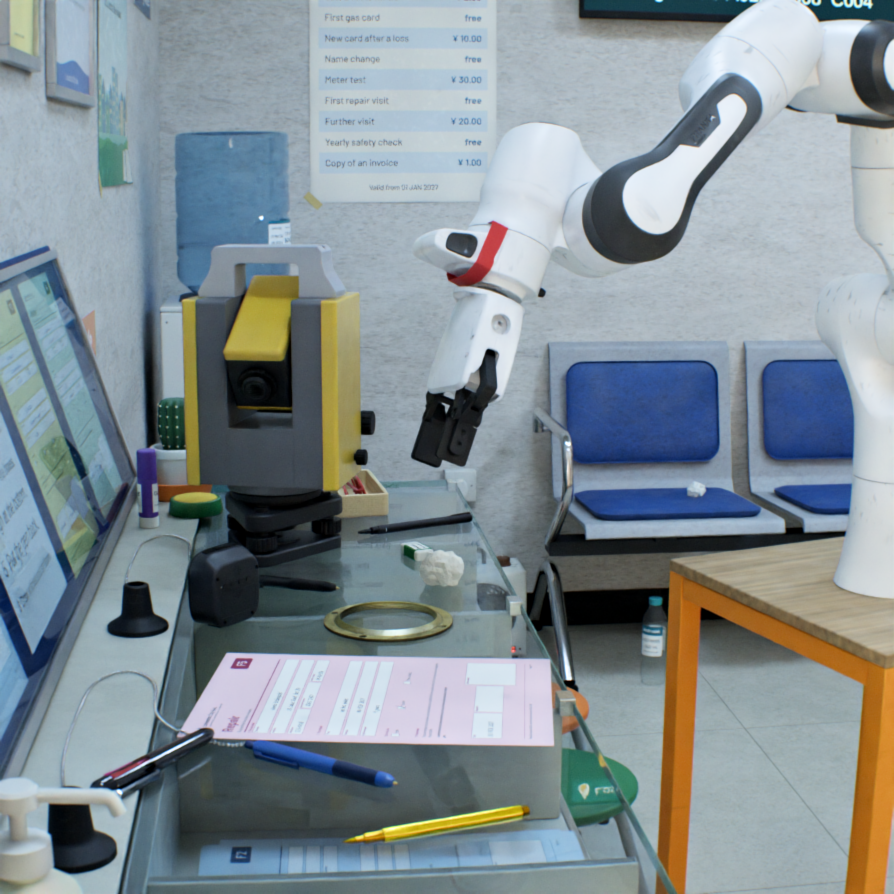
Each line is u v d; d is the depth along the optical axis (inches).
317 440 65.48
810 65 62.99
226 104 155.26
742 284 164.29
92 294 99.71
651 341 164.47
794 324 165.73
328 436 65.27
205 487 79.51
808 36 62.45
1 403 57.22
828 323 72.47
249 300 66.79
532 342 163.25
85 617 58.83
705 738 135.36
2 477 53.56
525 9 156.36
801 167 162.44
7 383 59.20
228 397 66.06
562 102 158.62
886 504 70.62
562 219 59.88
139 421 131.08
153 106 147.28
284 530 68.16
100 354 103.82
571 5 156.73
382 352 161.86
